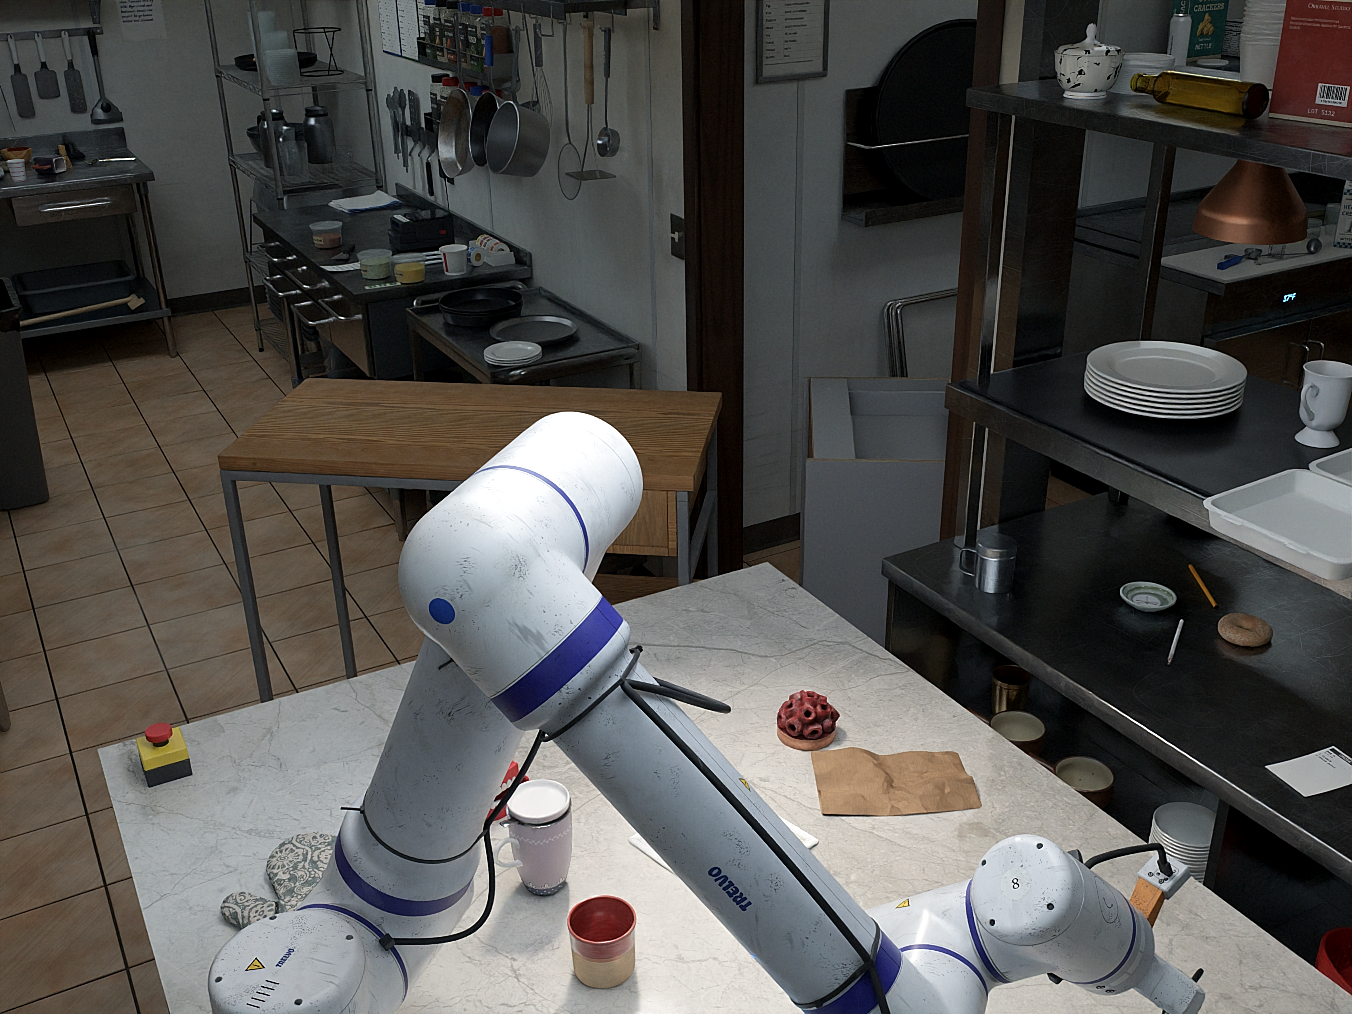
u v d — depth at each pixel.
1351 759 1.968
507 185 4.599
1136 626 2.331
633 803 1.111
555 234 4.337
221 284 7.305
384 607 4.304
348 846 1.447
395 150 5.465
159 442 5.612
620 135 3.786
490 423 3.049
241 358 6.583
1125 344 2.439
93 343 6.844
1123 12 4.547
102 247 6.939
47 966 2.895
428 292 4.414
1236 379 2.263
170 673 3.966
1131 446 2.183
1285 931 2.203
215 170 7.073
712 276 3.570
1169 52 4.379
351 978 1.360
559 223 4.290
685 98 3.394
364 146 5.952
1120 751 2.629
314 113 5.932
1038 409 2.339
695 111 3.375
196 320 7.171
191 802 2.076
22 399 4.875
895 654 2.674
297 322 5.809
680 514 2.804
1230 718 2.075
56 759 3.584
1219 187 2.103
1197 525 2.031
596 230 4.062
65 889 3.118
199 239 7.162
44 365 6.544
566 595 1.090
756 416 4.409
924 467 3.223
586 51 3.578
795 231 4.213
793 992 1.143
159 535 4.809
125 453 5.512
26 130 6.572
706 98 3.368
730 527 3.917
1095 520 2.712
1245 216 2.055
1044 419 2.297
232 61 6.918
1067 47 2.112
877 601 3.388
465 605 1.064
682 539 2.828
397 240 4.763
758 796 1.151
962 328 2.657
